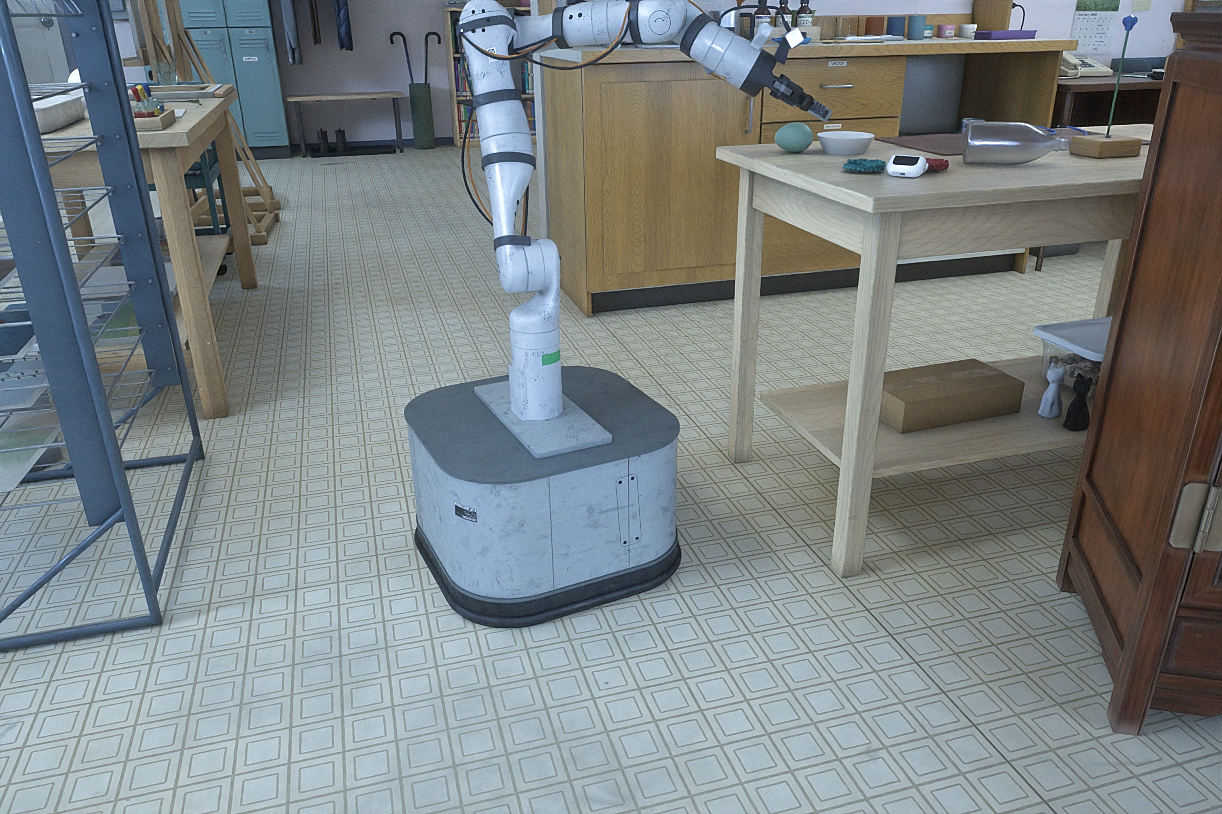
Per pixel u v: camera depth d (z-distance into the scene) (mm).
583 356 2924
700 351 2954
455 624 1645
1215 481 1200
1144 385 1389
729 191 3239
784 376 2744
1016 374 2146
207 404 2480
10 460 1686
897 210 1442
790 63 3128
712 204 3240
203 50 6629
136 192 1987
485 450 1619
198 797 1287
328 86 7315
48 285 1403
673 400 2584
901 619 1644
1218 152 1192
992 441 1815
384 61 7362
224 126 3388
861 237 1565
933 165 1615
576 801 1272
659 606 1688
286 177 6257
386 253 4222
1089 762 1328
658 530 1703
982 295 3496
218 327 3240
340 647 1589
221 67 6702
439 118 7649
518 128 1589
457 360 2903
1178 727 1390
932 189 1479
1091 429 1605
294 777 1318
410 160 6926
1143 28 4152
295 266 4021
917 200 1445
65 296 1416
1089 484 1596
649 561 1713
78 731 1409
